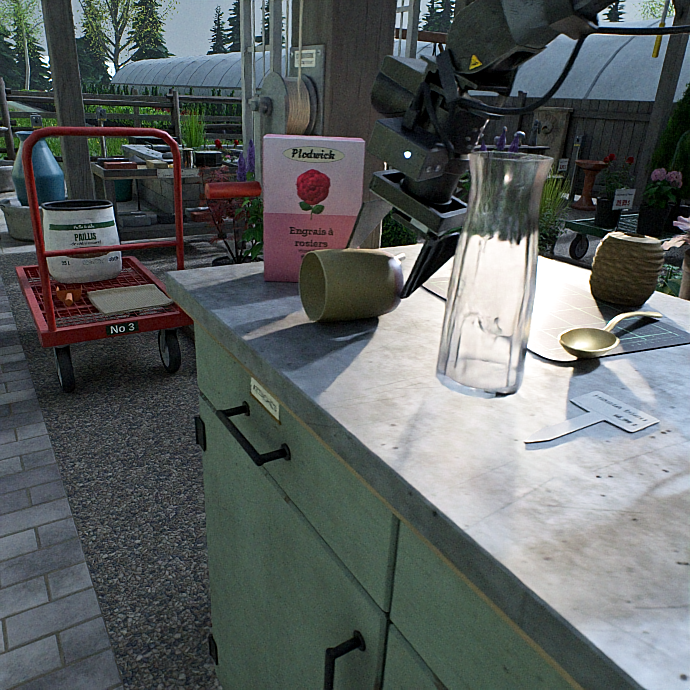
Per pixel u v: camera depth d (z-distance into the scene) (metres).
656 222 4.224
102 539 1.602
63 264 2.626
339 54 0.987
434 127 0.543
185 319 2.378
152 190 6.110
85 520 1.669
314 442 0.585
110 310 2.366
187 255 4.371
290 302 0.738
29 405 2.240
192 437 2.091
